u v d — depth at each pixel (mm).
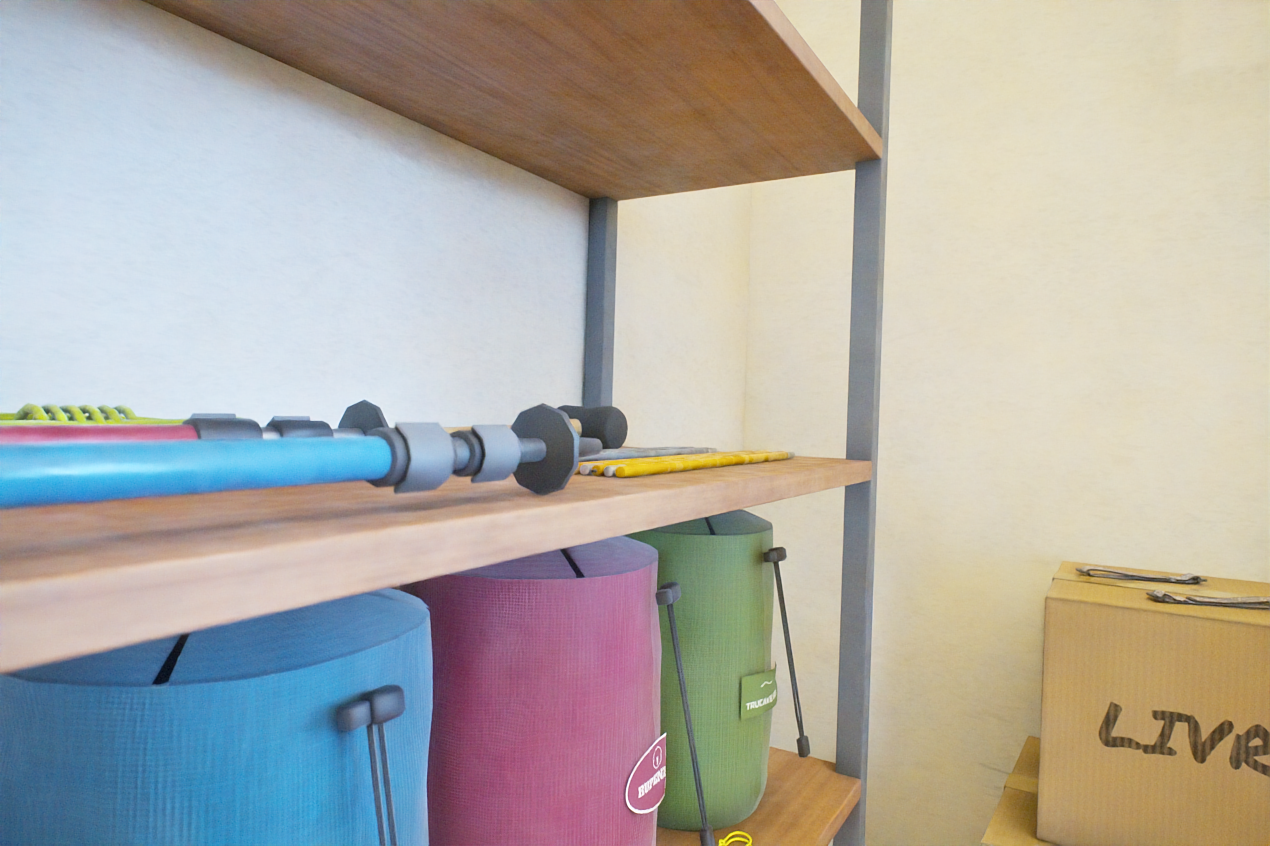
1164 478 1229
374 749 353
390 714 357
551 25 599
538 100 745
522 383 981
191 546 243
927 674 1408
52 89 538
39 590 195
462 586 544
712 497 528
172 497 365
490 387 930
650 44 626
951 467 1388
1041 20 1318
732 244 1510
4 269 518
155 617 219
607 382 1084
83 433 368
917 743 1416
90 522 284
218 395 646
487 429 375
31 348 533
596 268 1076
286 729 338
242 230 659
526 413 427
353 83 718
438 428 346
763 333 1568
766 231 1565
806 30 1525
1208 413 1200
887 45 887
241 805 325
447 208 861
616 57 650
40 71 532
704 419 1429
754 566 782
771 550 786
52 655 197
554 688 540
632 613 574
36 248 533
